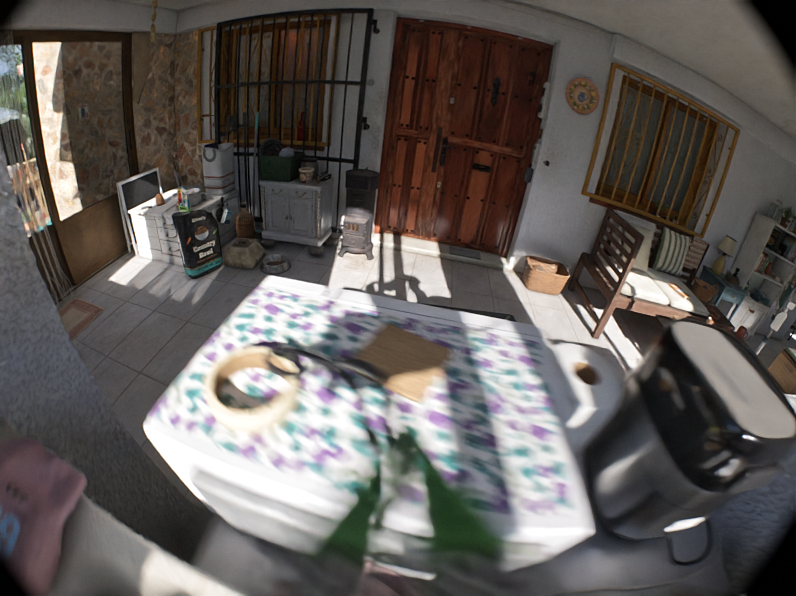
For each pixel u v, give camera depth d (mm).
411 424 306
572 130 2156
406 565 263
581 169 2303
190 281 2235
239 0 1899
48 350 378
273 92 2549
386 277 2568
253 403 303
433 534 72
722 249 2068
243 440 266
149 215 2211
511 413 325
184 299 2044
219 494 244
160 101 2349
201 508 963
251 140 2634
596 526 409
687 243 2160
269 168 2392
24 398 318
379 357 372
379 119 2435
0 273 270
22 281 315
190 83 2420
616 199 2437
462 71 2224
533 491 245
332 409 311
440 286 2543
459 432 301
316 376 346
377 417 309
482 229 2957
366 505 87
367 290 2384
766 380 277
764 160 1611
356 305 466
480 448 286
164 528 709
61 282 1827
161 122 2471
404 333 413
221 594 208
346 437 286
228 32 2213
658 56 1542
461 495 91
